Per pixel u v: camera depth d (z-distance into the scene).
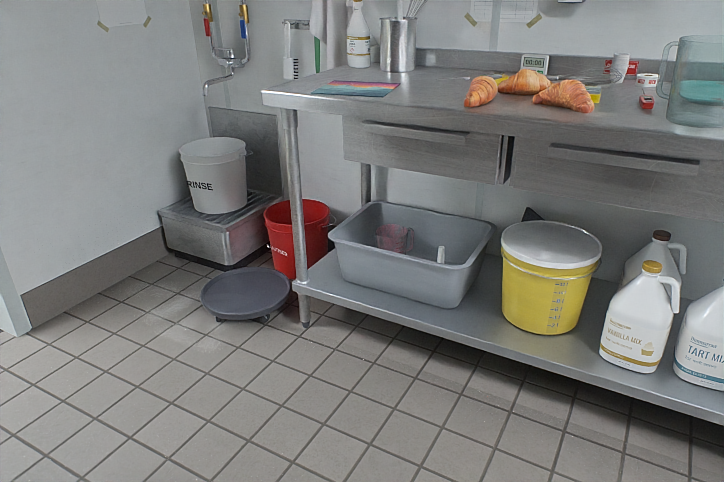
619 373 1.468
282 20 2.166
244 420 1.609
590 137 1.196
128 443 1.542
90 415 1.645
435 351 1.878
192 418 1.622
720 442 1.506
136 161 2.297
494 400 1.662
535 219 1.847
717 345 1.351
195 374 1.796
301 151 2.388
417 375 1.771
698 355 1.386
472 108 1.349
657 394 1.398
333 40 2.006
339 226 1.912
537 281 1.535
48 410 1.668
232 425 1.593
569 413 1.611
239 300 2.055
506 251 1.599
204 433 1.568
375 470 1.441
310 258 2.287
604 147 1.219
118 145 2.206
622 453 1.479
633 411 1.612
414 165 1.480
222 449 1.515
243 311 1.988
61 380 1.786
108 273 2.288
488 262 2.023
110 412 1.652
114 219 2.263
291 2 2.112
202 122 2.576
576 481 1.402
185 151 2.379
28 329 2.032
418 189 2.166
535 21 1.705
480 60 1.811
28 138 1.891
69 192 2.064
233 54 2.320
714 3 1.471
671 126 1.164
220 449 1.515
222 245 2.282
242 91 2.418
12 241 1.918
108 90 2.116
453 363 1.818
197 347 1.924
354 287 1.885
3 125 1.812
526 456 1.473
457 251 1.999
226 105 2.497
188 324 2.049
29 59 1.840
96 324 2.063
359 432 1.559
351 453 1.493
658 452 1.478
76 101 2.013
